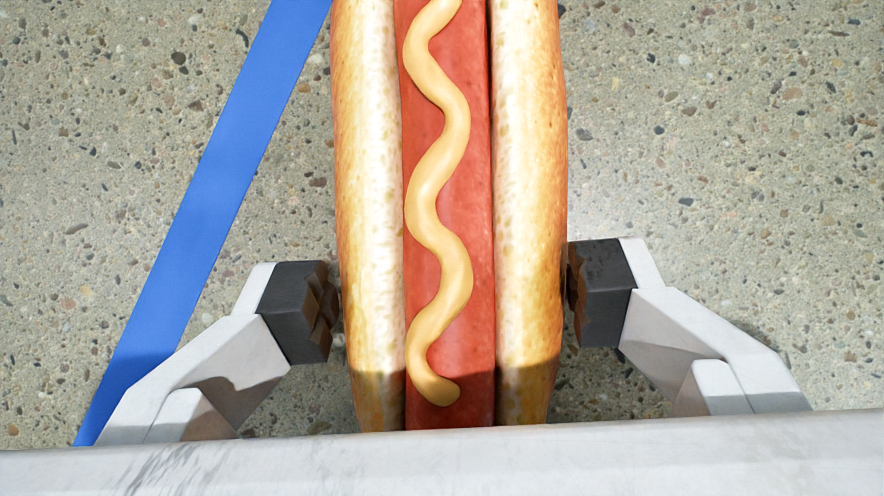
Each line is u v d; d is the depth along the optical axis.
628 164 0.135
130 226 0.146
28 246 0.148
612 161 0.136
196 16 0.145
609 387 0.135
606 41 0.136
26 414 0.147
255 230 0.143
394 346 0.097
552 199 0.100
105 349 0.146
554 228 0.101
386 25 0.098
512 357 0.093
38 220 0.148
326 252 0.141
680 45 0.135
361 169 0.096
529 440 0.057
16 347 0.148
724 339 0.073
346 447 0.058
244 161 0.143
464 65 0.093
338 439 0.060
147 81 0.146
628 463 0.053
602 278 0.088
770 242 0.132
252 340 0.089
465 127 0.089
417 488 0.053
